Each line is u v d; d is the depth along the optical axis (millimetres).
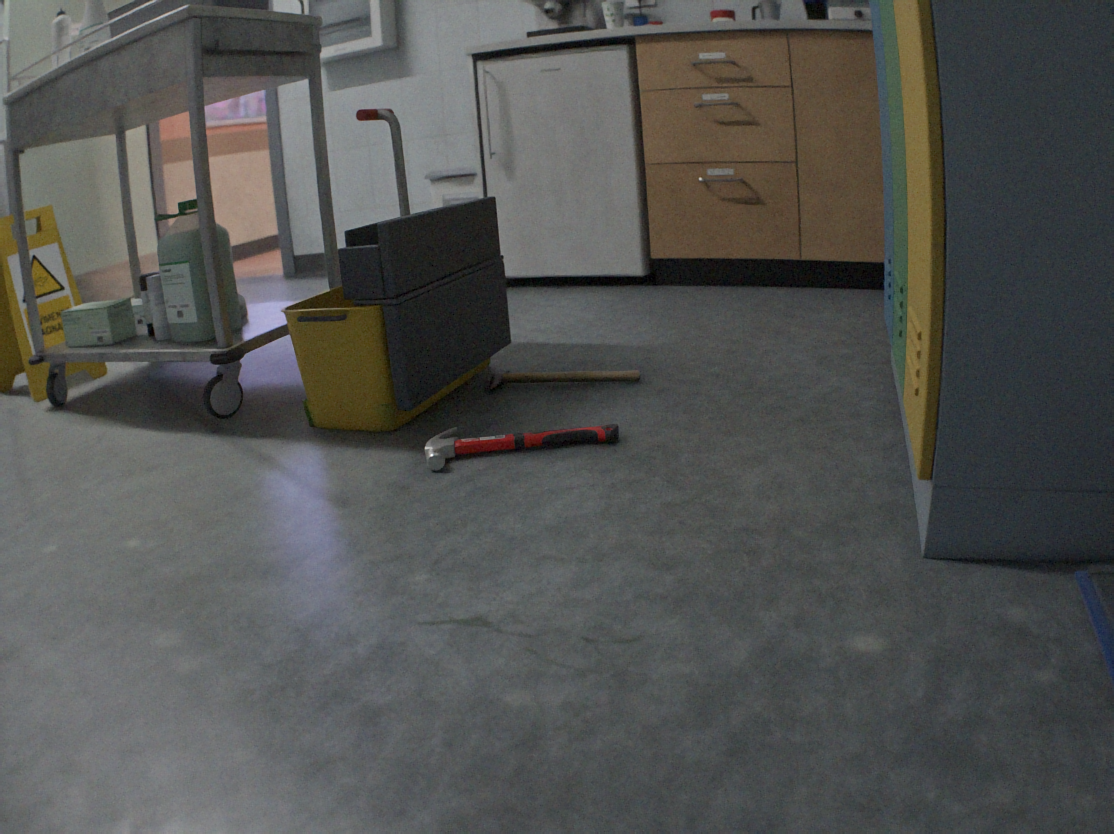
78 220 3459
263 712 724
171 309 1677
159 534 1123
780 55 2242
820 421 1381
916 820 521
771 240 2468
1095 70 641
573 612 883
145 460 1444
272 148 3599
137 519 1179
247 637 855
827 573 906
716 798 589
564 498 1170
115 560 1042
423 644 838
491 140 2665
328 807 598
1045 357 776
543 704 731
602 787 616
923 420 859
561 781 627
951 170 749
